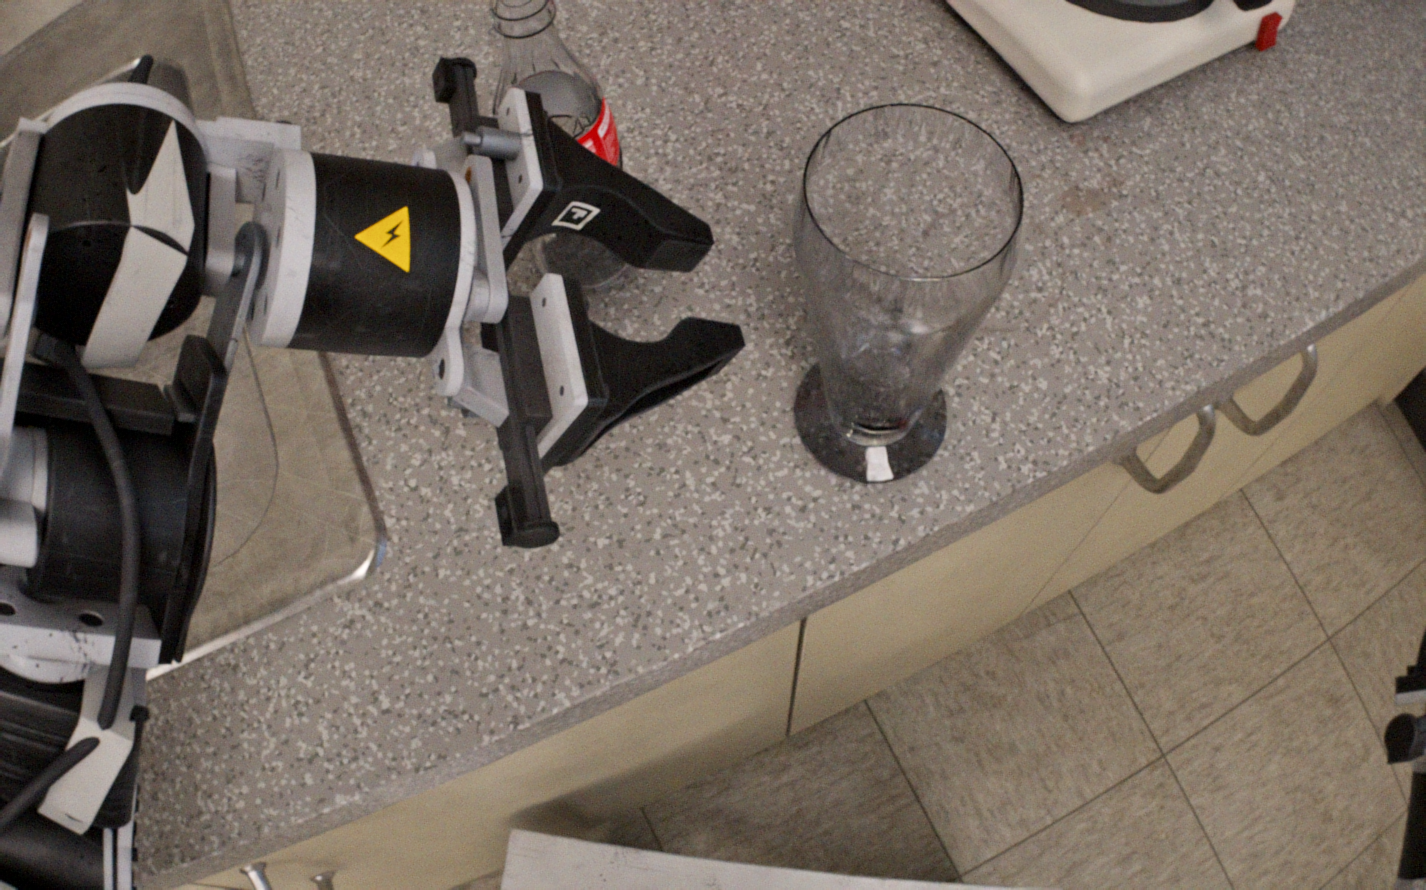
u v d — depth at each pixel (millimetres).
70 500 256
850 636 813
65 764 254
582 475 488
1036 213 536
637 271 531
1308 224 528
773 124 566
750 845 1260
